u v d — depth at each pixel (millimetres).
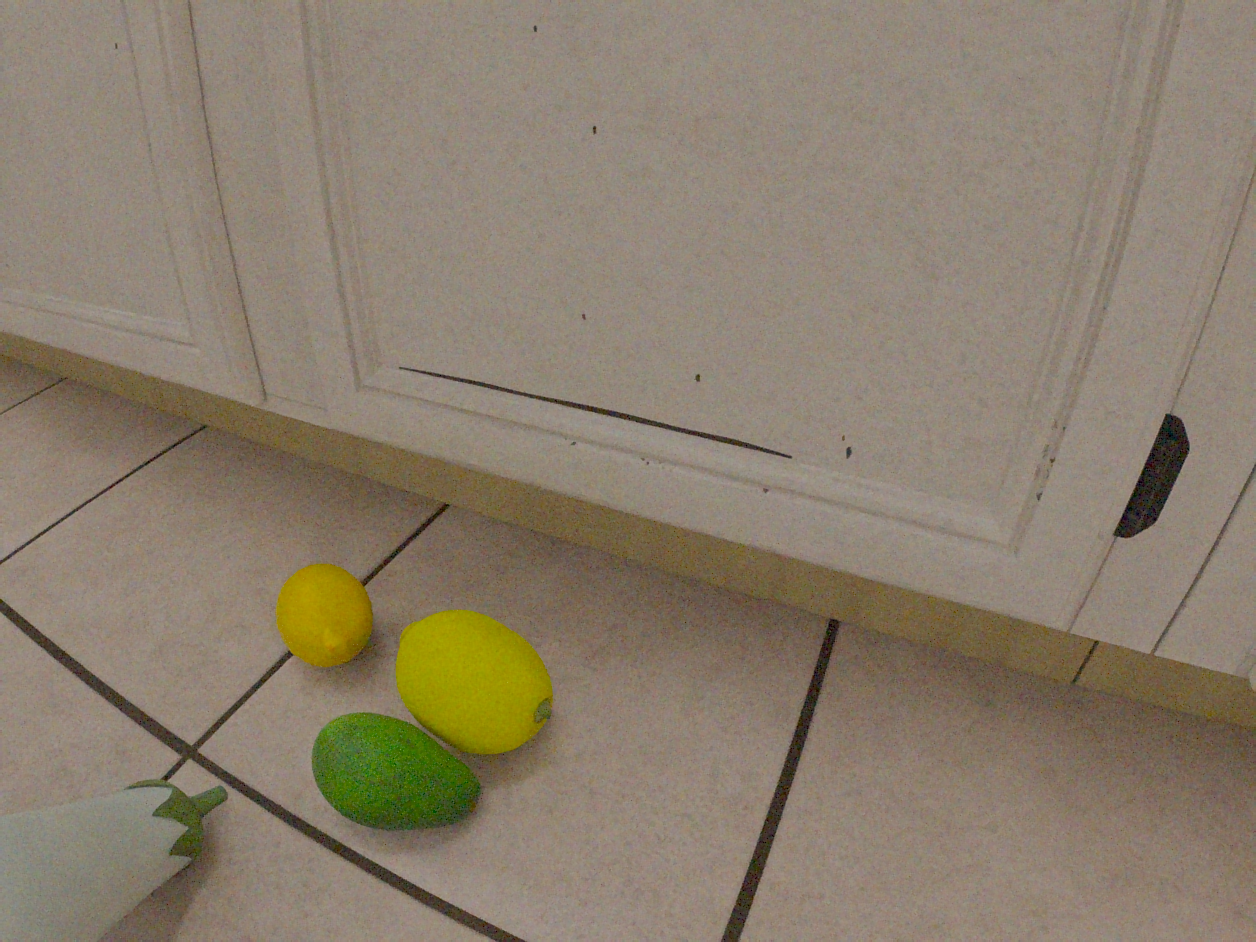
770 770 381
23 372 800
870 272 272
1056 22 197
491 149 310
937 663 444
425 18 286
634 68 266
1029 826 342
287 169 352
